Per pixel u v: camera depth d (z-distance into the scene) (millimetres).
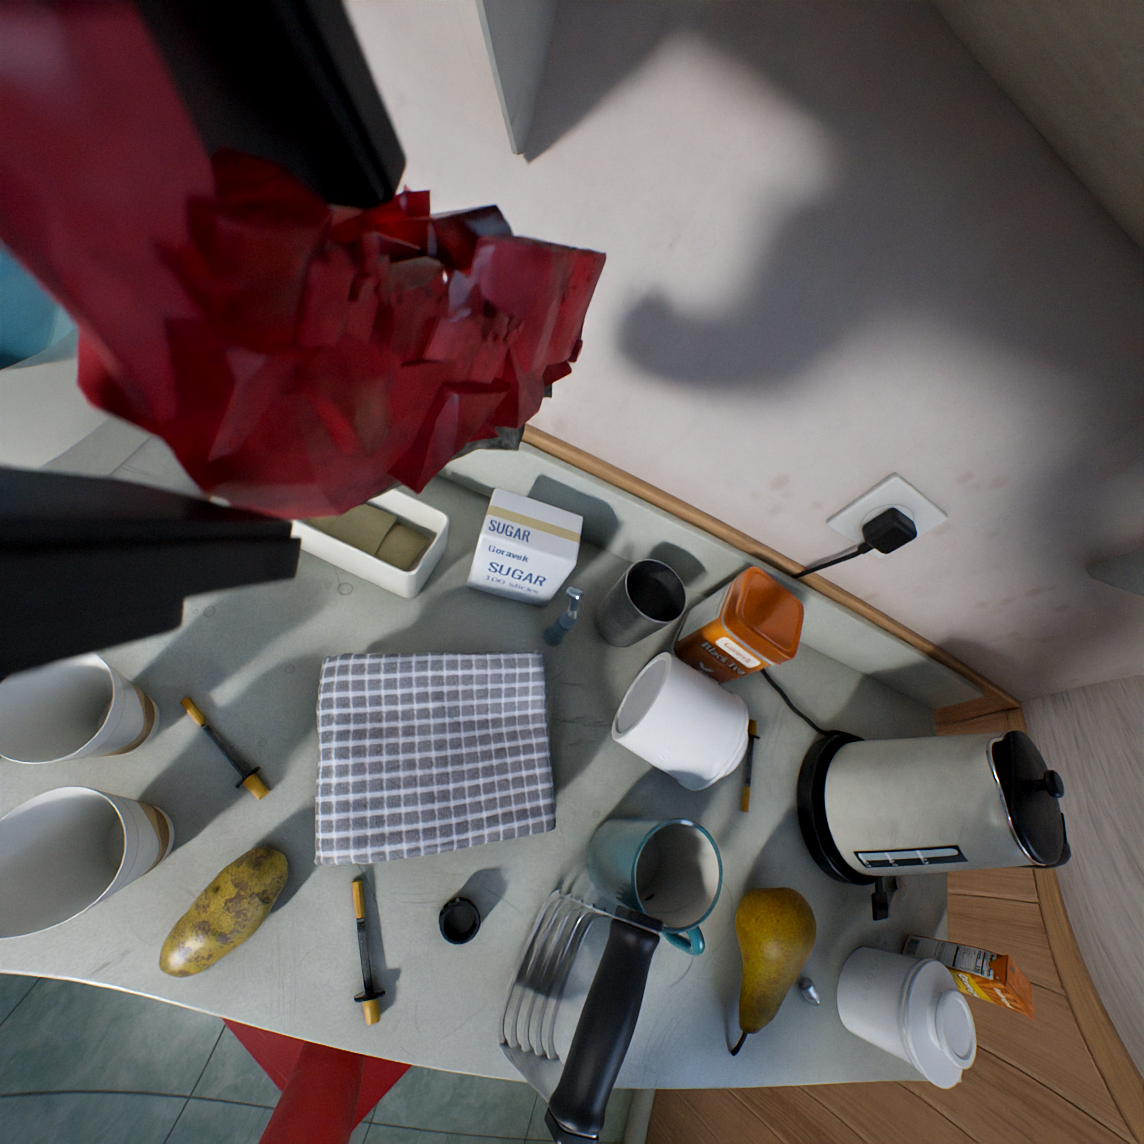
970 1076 412
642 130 188
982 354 226
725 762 326
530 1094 833
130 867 185
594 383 344
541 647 413
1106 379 206
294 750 300
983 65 134
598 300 284
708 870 295
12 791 215
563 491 428
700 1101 726
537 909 312
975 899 499
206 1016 697
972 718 631
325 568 368
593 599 459
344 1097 472
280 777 288
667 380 324
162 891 227
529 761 305
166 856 235
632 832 298
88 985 652
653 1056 285
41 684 204
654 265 253
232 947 215
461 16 159
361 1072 559
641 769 395
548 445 401
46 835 185
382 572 348
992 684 540
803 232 210
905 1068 342
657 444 381
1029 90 129
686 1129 715
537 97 180
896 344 245
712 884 285
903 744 386
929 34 134
